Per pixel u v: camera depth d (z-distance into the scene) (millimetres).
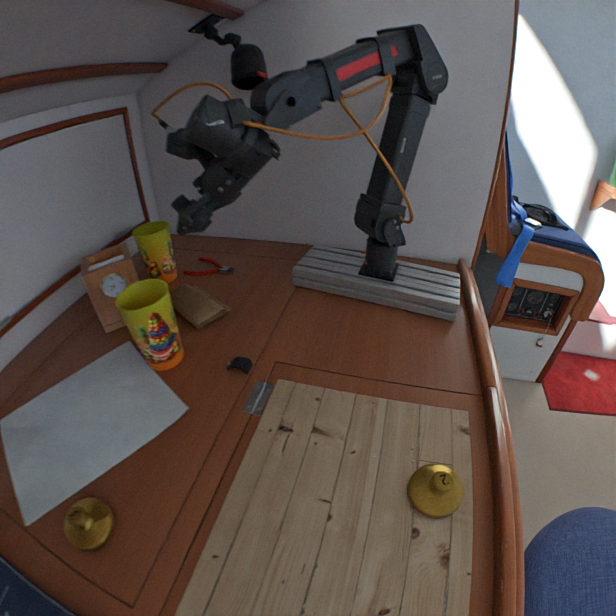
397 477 341
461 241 704
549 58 979
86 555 248
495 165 577
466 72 484
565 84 1023
